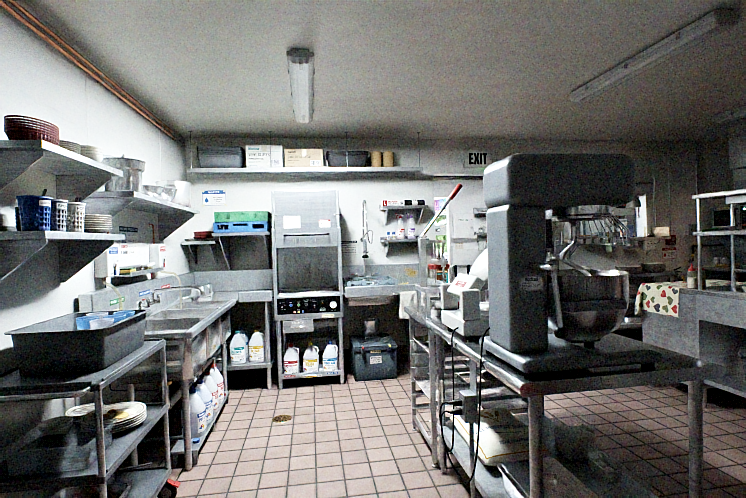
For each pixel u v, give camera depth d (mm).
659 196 5186
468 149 4820
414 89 3181
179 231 4095
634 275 4727
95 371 1667
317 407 3390
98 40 2269
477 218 7508
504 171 1426
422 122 4082
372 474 2386
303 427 3026
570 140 5001
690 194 5251
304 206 3844
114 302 2500
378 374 4016
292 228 3830
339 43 2407
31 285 1893
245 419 3195
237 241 4459
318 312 3867
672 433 2739
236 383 4041
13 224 1789
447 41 2422
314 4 2002
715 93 3448
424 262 2506
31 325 1753
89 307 2249
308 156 4312
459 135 4638
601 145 5064
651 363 1414
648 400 3301
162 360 2184
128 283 2847
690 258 5260
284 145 4520
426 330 4065
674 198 5218
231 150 4182
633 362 1388
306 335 4574
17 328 1792
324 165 4584
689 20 2243
